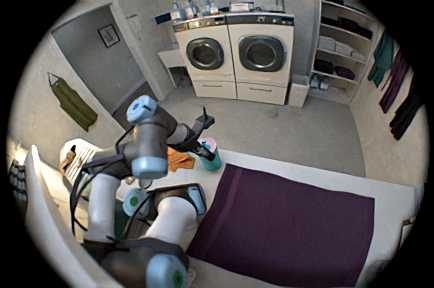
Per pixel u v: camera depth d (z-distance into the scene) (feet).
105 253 0.403
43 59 1.713
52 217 0.242
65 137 3.532
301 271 0.991
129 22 4.189
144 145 0.711
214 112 6.859
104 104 8.089
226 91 6.776
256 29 3.719
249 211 1.521
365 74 3.916
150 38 5.769
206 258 1.271
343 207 1.274
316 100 6.353
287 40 3.680
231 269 1.161
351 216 1.177
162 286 0.306
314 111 5.949
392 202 1.023
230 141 5.741
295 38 5.107
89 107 4.193
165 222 0.722
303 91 5.323
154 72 7.021
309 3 3.182
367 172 3.722
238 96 6.813
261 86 5.846
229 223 1.479
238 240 1.351
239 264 1.185
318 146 4.923
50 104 2.660
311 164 4.591
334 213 1.272
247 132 5.858
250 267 1.145
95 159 0.725
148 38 5.657
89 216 0.524
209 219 1.534
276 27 3.408
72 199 0.520
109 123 5.393
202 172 1.918
